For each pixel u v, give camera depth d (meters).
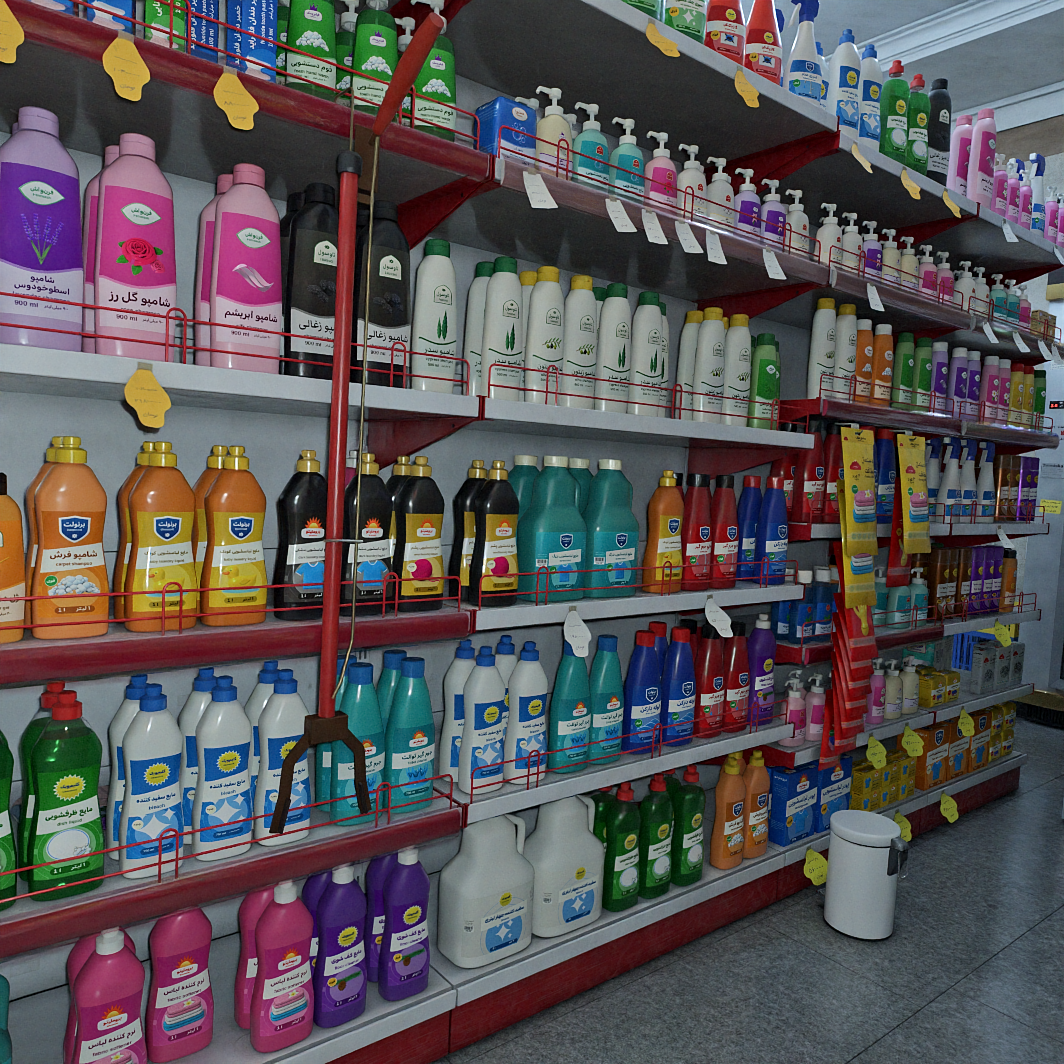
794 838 2.226
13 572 1.066
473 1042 1.591
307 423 1.680
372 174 1.224
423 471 1.436
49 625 1.079
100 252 1.104
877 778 2.474
